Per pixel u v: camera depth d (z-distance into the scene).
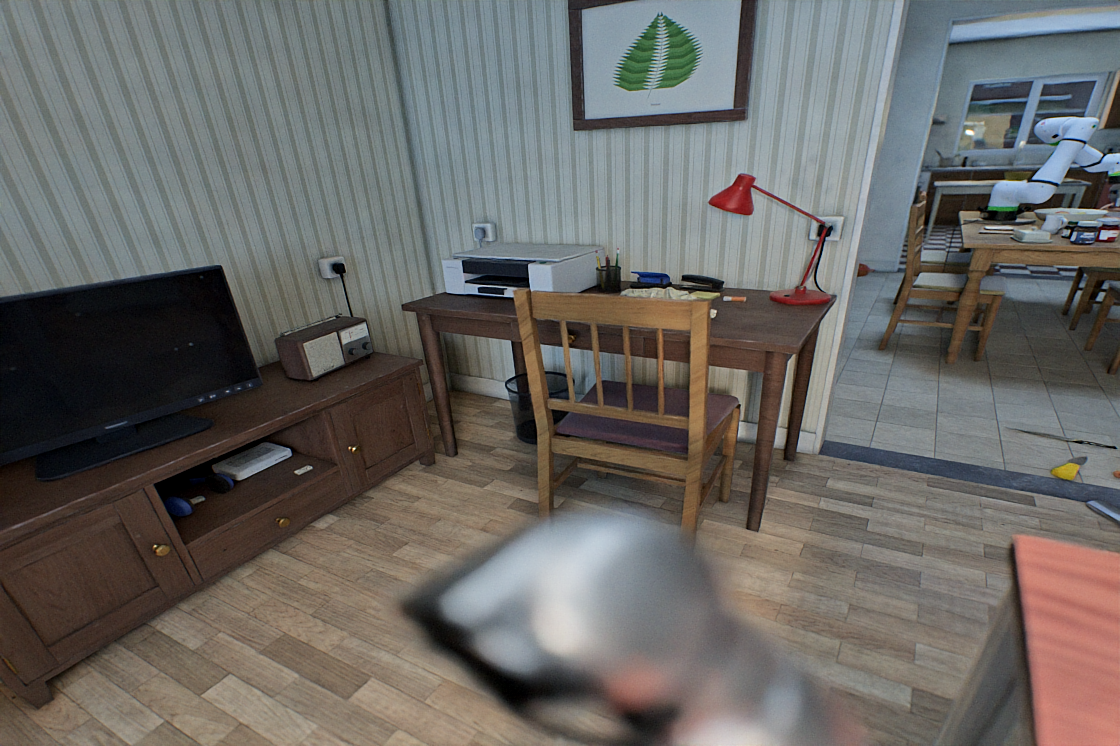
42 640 1.219
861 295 4.462
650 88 1.839
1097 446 2.142
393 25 2.167
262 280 1.958
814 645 1.330
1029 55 7.238
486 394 2.822
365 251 2.297
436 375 2.071
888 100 1.645
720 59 1.712
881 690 1.212
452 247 2.521
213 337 1.547
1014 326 3.573
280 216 1.963
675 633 0.186
